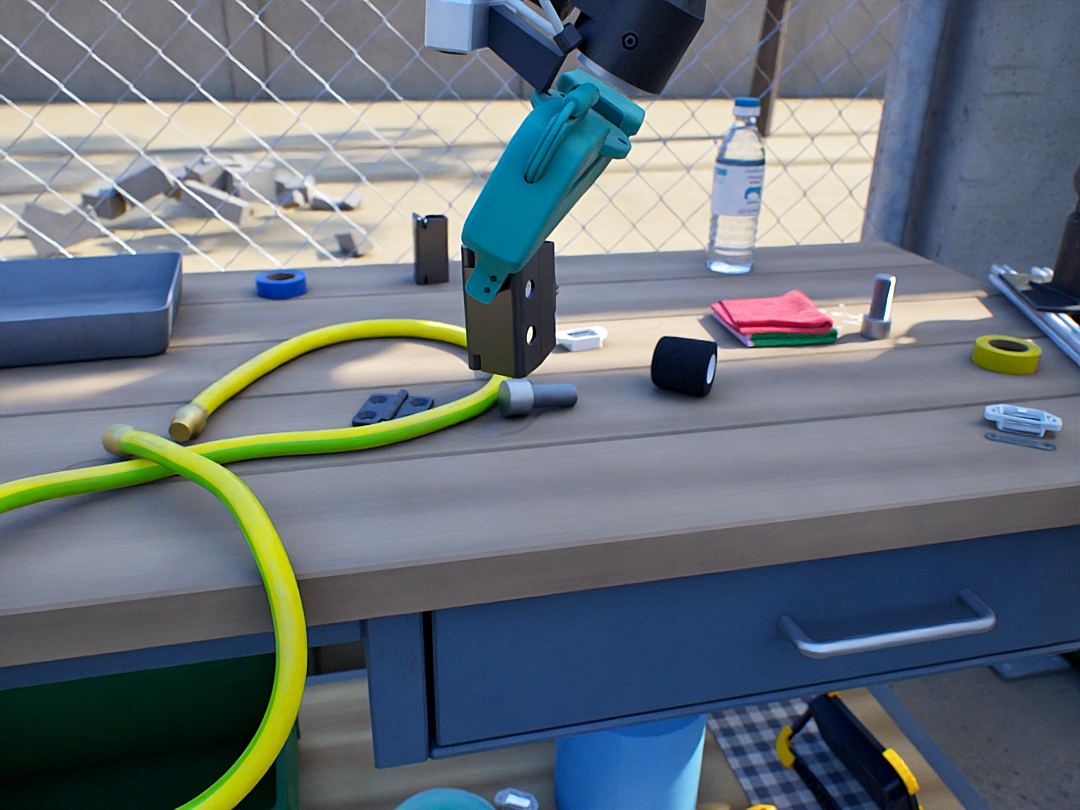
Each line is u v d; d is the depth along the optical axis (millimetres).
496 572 559
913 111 1444
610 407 756
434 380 804
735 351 885
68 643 509
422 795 1058
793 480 644
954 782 1205
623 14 437
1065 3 1350
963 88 1416
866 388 804
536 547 560
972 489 636
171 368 820
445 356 859
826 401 776
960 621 670
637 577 587
